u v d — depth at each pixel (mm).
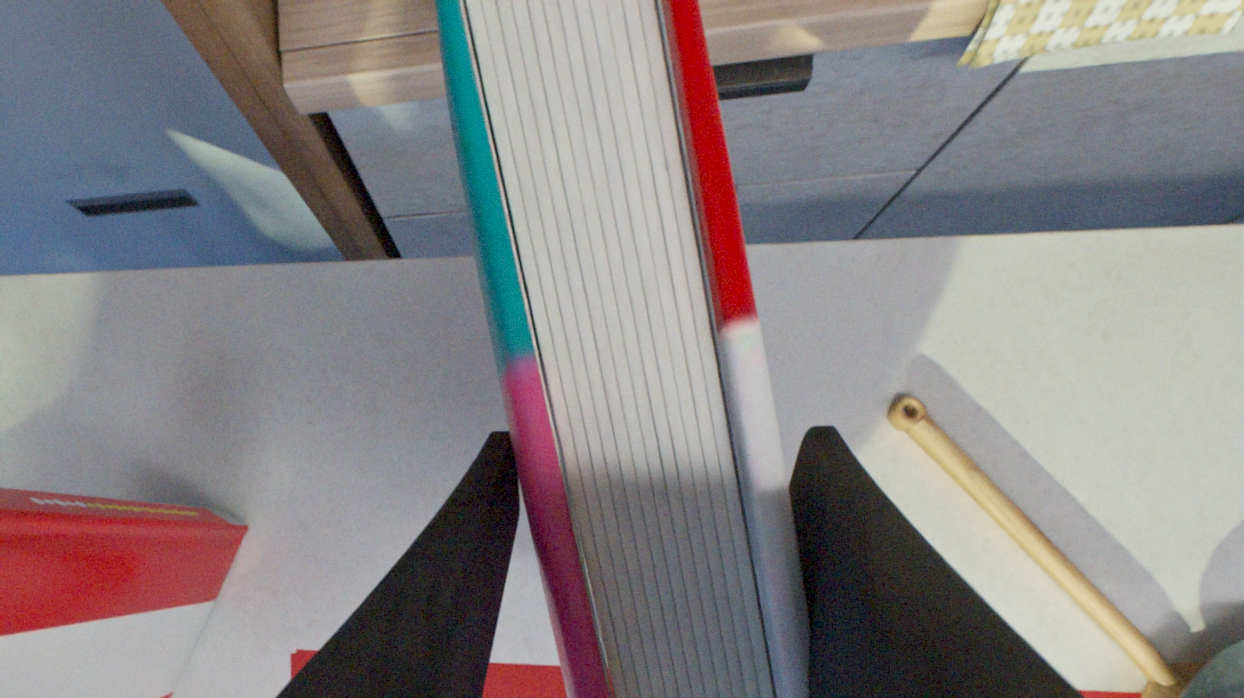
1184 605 372
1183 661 374
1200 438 360
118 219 908
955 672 50
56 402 457
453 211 532
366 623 63
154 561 359
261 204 874
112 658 370
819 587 73
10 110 686
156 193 843
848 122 424
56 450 462
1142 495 368
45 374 455
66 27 580
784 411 389
